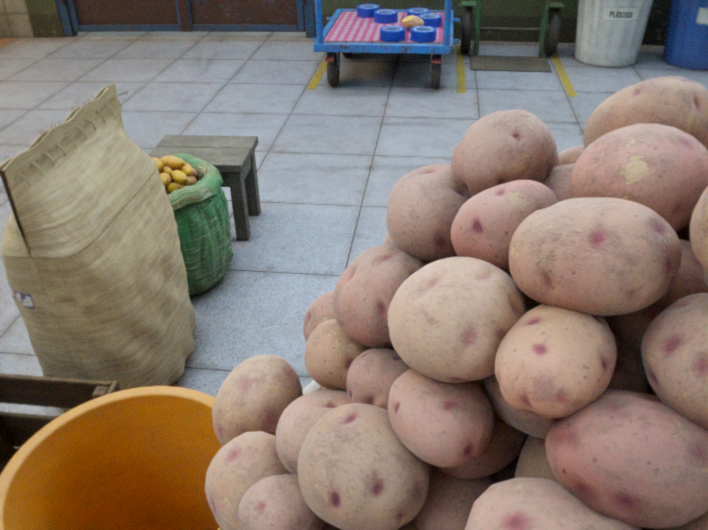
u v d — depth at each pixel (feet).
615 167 1.167
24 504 2.629
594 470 0.966
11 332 5.274
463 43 11.324
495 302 1.116
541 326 1.058
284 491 1.406
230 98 9.888
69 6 13.005
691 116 1.328
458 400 1.186
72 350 4.000
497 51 11.755
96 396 3.702
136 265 4.044
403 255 1.437
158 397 2.952
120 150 4.248
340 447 1.231
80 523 3.015
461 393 1.195
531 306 1.387
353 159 7.945
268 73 10.891
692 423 0.983
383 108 9.394
